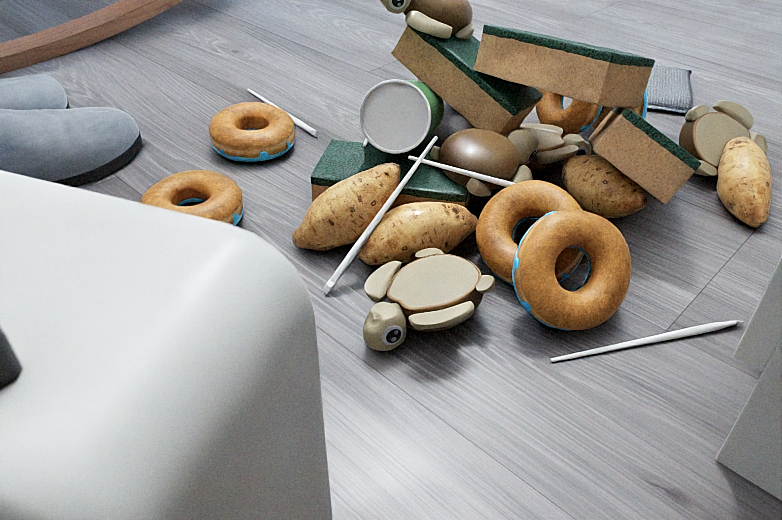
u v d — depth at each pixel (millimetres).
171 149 746
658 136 554
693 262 596
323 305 546
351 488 414
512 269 546
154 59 950
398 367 493
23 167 644
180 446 185
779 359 367
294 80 898
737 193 631
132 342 194
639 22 1097
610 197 612
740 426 406
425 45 676
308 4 1150
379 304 499
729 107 707
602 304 504
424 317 481
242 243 234
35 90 754
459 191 598
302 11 1121
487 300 553
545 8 1148
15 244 229
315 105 838
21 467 161
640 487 416
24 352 189
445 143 613
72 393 178
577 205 553
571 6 1158
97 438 171
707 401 471
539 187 564
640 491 414
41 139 650
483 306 547
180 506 185
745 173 631
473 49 697
